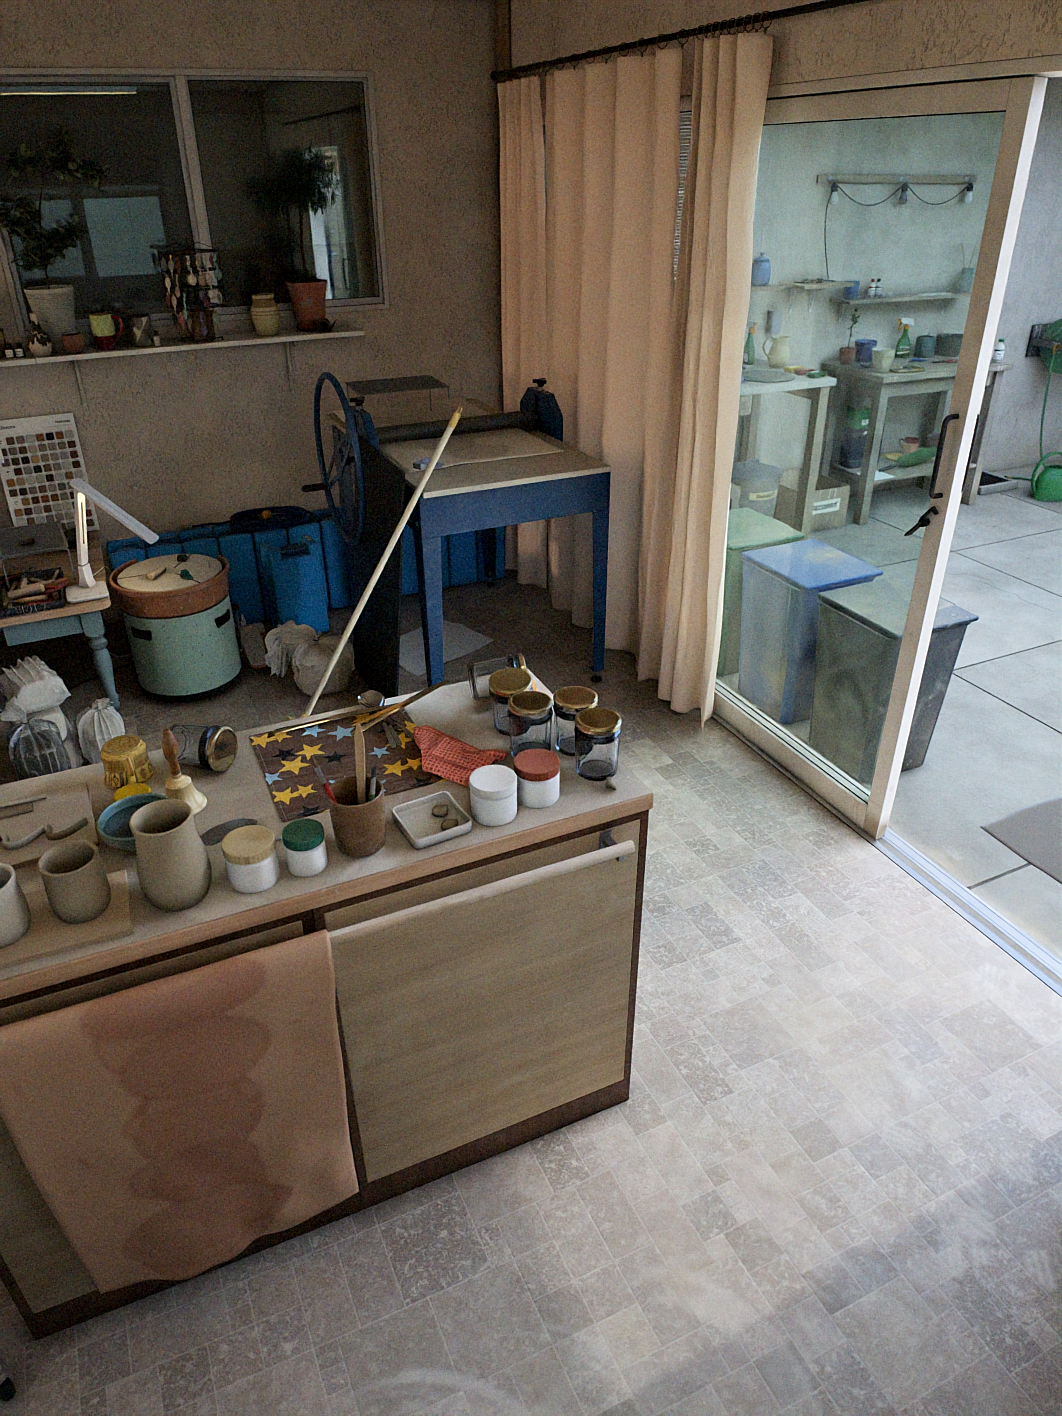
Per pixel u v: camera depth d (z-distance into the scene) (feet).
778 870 9.208
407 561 14.952
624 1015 6.449
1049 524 18.006
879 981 7.929
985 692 12.262
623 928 6.022
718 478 9.913
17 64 10.967
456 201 13.787
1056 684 12.431
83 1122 4.513
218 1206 5.164
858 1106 6.866
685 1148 6.593
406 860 5.045
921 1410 5.127
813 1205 6.205
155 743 11.380
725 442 9.686
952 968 8.042
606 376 11.467
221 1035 4.635
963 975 7.970
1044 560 16.354
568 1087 6.557
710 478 10.177
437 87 12.990
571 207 11.653
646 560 11.765
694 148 9.007
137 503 13.829
